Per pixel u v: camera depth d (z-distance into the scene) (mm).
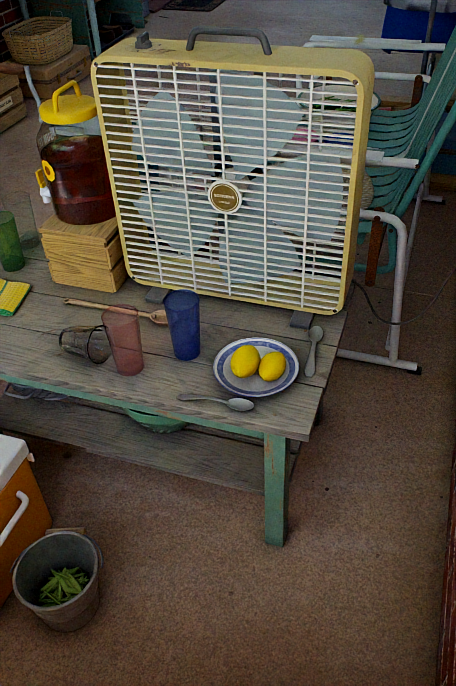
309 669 1229
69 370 1254
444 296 2128
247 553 1424
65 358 1282
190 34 1097
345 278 1261
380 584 1356
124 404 1291
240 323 1347
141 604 1342
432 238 2410
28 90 3759
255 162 1183
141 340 1316
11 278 1512
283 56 1069
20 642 1291
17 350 1307
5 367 1268
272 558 1412
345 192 1145
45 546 1315
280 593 1349
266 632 1287
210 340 1308
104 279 1430
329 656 1246
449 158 2695
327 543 1436
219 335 1319
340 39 2277
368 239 2422
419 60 4040
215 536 1460
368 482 1559
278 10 5155
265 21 4910
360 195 1229
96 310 1402
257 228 1308
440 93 1668
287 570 1389
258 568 1395
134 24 4896
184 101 1129
